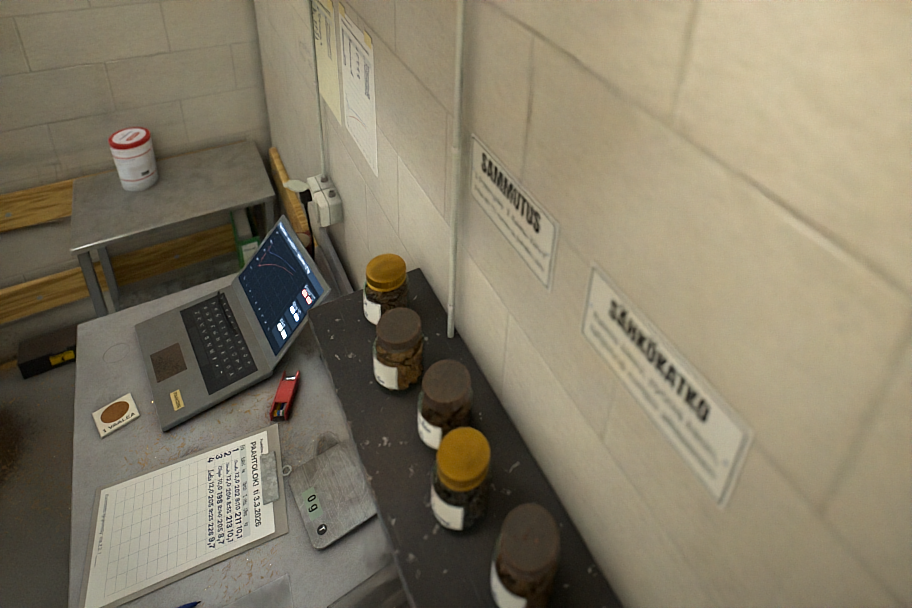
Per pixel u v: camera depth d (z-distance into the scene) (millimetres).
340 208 1566
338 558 1114
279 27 1899
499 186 745
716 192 442
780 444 433
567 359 680
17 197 2089
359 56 1178
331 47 1359
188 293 1613
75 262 2316
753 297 430
